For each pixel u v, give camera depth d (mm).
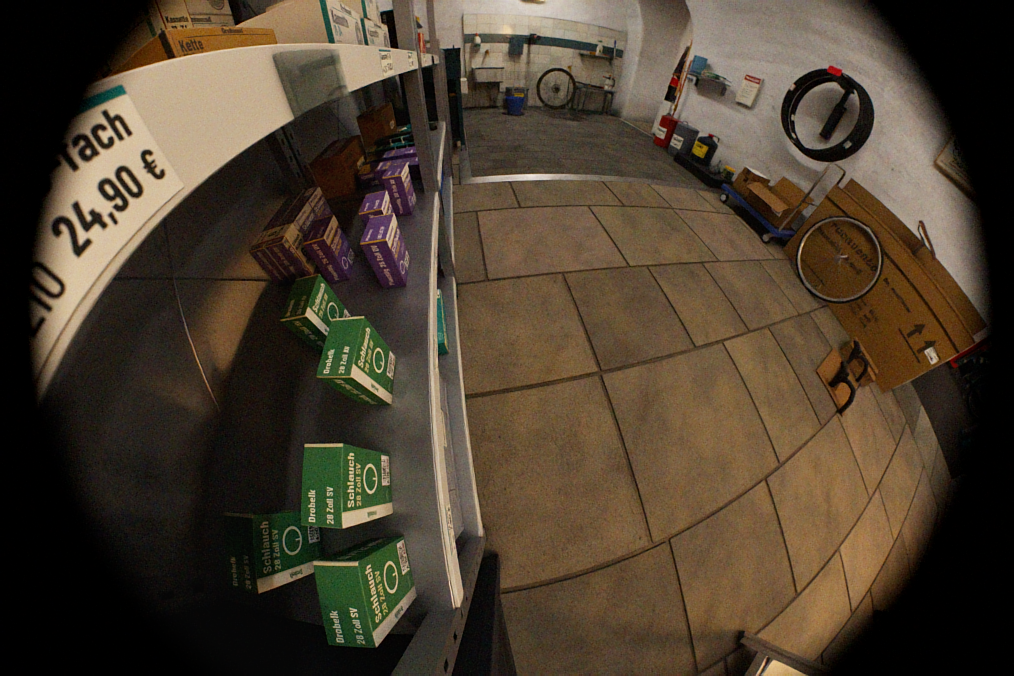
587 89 3094
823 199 1034
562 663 334
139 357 180
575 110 3579
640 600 433
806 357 896
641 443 721
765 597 345
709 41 1505
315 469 168
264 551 122
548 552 540
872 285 755
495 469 680
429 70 1441
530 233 1317
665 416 771
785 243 1530
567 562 521
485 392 825
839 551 339
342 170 594
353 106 1050
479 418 769
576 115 3292
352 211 595
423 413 312
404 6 267
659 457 691
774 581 369
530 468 684
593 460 696
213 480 207
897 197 552
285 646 108
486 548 544
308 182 551
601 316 1015
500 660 182
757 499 560
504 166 1828
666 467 670
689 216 1583
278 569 125
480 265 1164
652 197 1694
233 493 206
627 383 846
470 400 803
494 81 2905
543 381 849
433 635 128
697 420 756
